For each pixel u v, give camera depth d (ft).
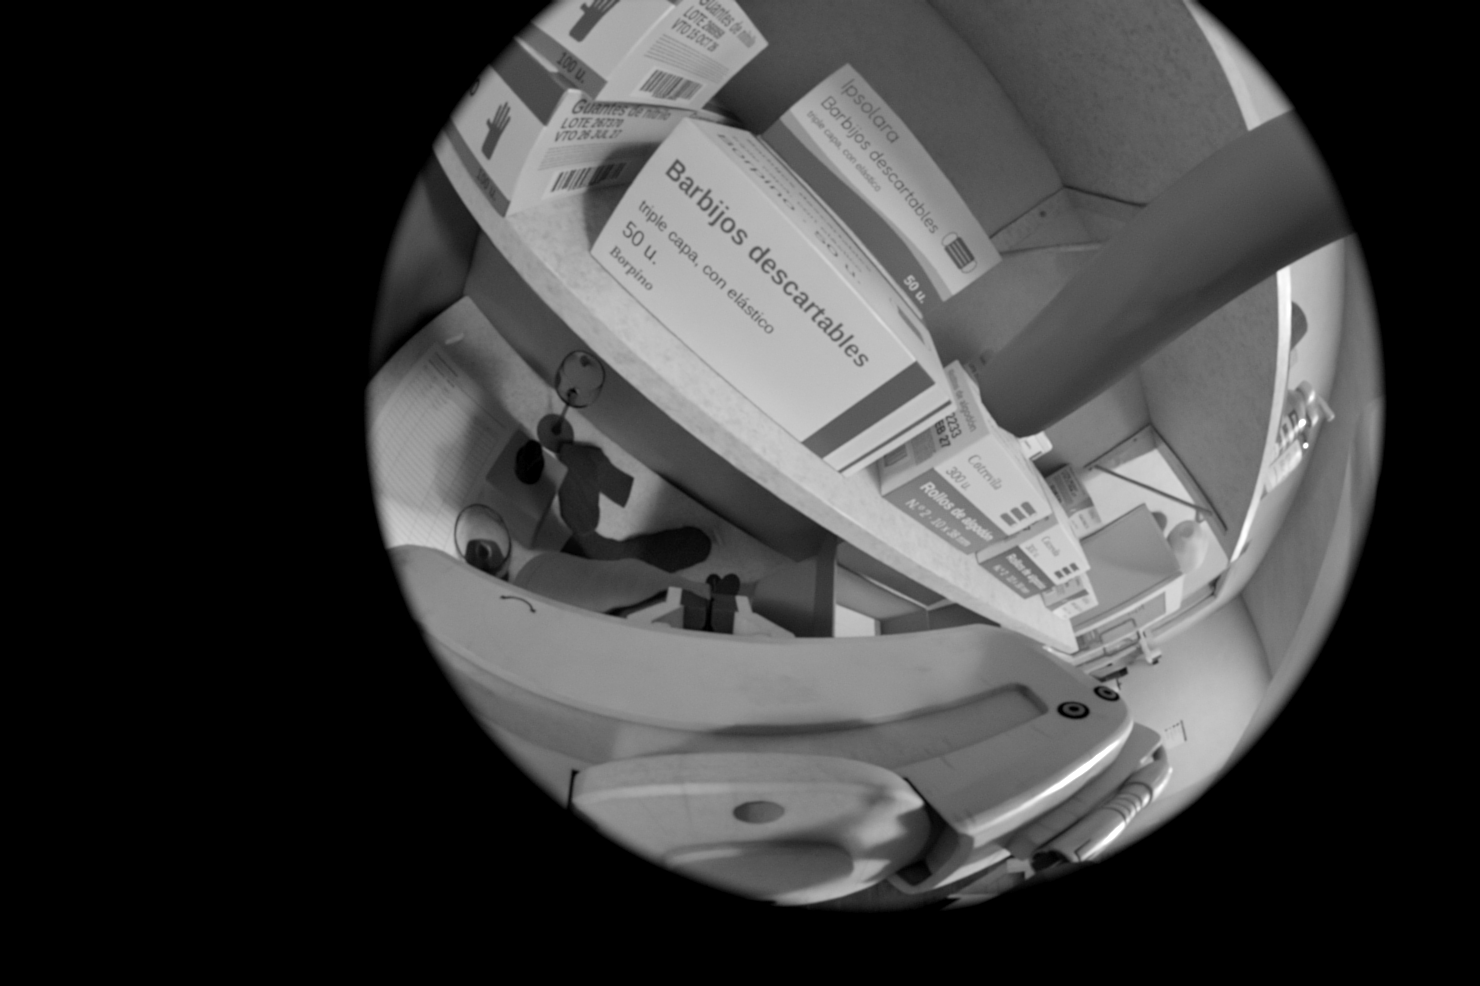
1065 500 1.677
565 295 0.386
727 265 0.472
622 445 1.761
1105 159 0.728
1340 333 1.327
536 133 0.239
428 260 0.621
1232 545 1.088
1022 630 1.124
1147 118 0.458
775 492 0.611
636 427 1.689
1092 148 0.745
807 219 0.530
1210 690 4.937
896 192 0.775
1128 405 1.697
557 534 1.131
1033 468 1.129
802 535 2.220
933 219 0.816
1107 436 1.820
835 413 0.627
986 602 0.927
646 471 1.737
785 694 0.196
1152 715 5.783
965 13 0.640
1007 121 0.973
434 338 0.820
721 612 0.353
